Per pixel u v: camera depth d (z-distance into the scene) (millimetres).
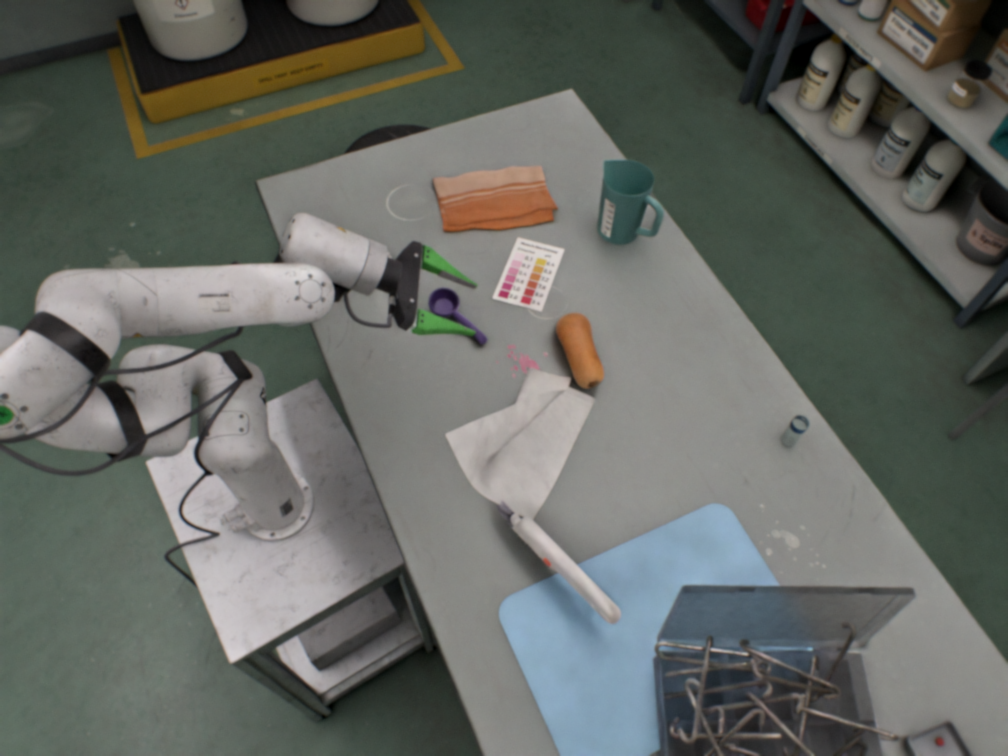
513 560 1087
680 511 1130
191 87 2783
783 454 1183
